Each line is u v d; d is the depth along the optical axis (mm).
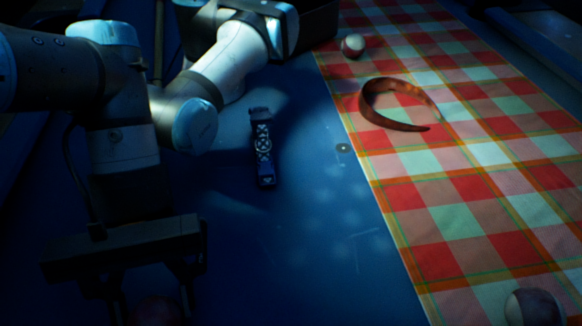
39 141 650
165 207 372
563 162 615
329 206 547
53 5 981
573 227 520
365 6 1094
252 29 559
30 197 557
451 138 659
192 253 327
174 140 456
